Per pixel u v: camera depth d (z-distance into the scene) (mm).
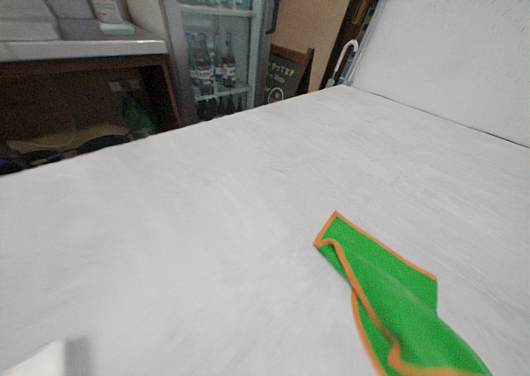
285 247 229
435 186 340
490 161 421
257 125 450
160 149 349
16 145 891
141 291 183
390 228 263
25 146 914
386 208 290
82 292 178
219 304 180
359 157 387
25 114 844
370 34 636
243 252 220
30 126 880
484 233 271
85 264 196
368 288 185
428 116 591
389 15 590
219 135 403
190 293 185
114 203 254
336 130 467
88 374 141
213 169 321
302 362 156
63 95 884
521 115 479
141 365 147
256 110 512
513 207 317
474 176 373
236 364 152
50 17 492
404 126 520
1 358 143
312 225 255
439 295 204
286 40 1332
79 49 473
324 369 154
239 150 369
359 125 499
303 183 315
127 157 325
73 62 499
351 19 1014
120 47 519
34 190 258
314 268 213
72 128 987
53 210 238
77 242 212
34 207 239
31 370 124
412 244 247
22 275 184
